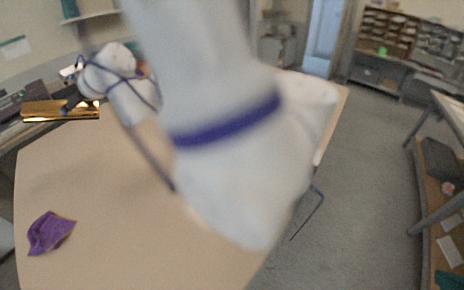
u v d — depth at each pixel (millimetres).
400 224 1020
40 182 493
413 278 711
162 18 116
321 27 4418
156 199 482
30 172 526
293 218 1160
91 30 1155
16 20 657
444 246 655
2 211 667
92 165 578
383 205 1169
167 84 150
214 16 125
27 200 423
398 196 1214
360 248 940
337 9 3843
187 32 123
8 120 682
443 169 1043
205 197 185
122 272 316
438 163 1094
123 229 401
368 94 2896
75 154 624
